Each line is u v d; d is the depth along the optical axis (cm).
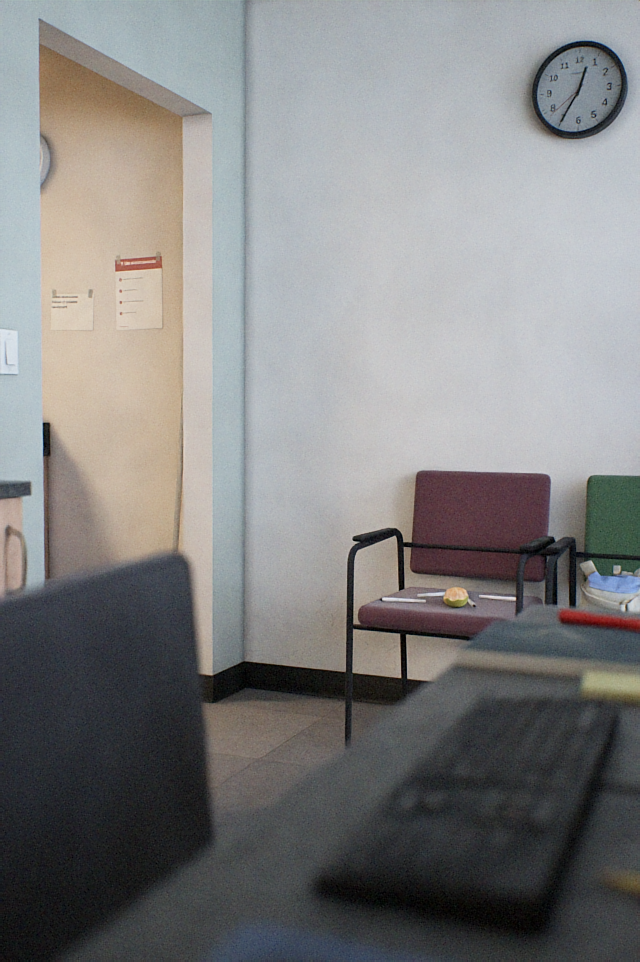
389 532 346.6
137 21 324.0
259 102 388.0
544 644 127.3
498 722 93.6
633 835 73.3
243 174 390.8
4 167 270.6
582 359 346.6
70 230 424.4
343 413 381.5
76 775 82.0
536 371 352.8
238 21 383.7
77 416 428.0
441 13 359.1
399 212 368.9
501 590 361.7
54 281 428.9
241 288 392.1
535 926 58.9
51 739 78.5
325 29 376.1
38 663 78.1
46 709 78.3
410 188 366.8
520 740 87.6
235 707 374.8
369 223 373.5
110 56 311.6
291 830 73.8
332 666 388.7
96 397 423.8
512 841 66.8
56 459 433.4
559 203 346.8
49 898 77.4
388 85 368.0
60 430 431.8
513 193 352.7
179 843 98.3
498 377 358.1
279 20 383.1
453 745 87.5
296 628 393.8
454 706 106.1
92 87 416.6
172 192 404.7
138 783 92.3
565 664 119.3
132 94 409.4
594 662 118.1
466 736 89.8
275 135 386.2
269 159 387.7
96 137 417.1
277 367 391.0
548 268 349.4
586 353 346.0
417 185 365.8
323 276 381.7
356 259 376.2
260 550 398.0
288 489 392.0
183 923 60.1
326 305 381.8
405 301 369.8
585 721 91.8
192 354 376.5
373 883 62.3
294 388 388.7
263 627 399.3
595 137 341.1
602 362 344.1
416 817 72.2
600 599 299.1
